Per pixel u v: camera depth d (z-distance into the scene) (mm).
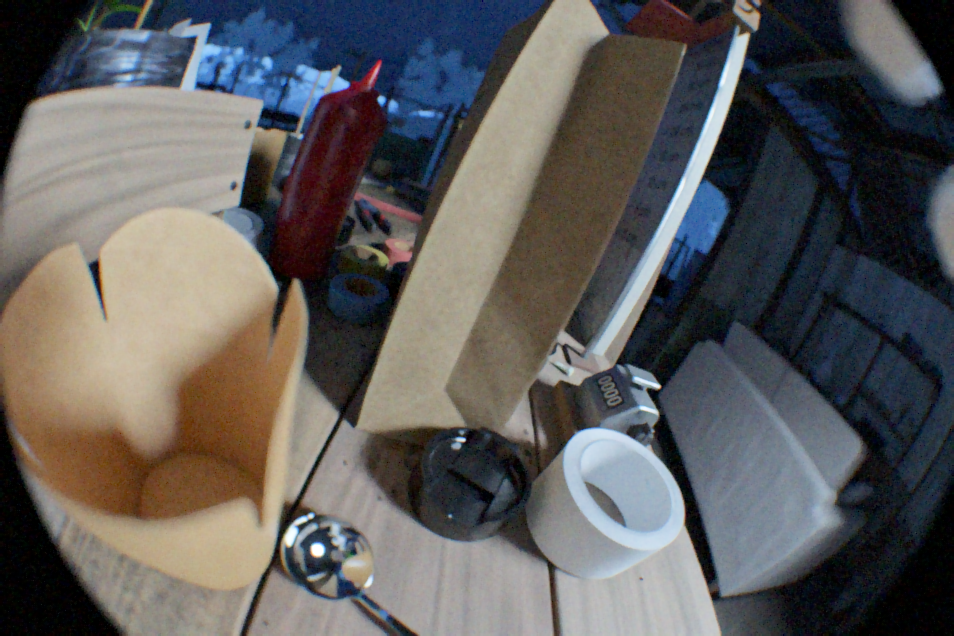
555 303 159
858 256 1459
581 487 150
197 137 82
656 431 1801
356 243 454
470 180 132
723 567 633
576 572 134
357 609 83
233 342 92
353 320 281
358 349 254
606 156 134
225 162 109
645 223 424
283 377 85
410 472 172
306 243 280
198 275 78
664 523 140
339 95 226
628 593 125
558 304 158
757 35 1176
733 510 795
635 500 188
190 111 70
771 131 1510
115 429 52
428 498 138
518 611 107
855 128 1269
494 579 123
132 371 66
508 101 118
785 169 1610
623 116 127
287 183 258
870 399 973
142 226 58
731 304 2076
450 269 152
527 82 117
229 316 89
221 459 106
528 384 176
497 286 169
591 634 95
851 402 1207
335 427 187
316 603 76
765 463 782
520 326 169
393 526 134
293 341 80
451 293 160
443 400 192
